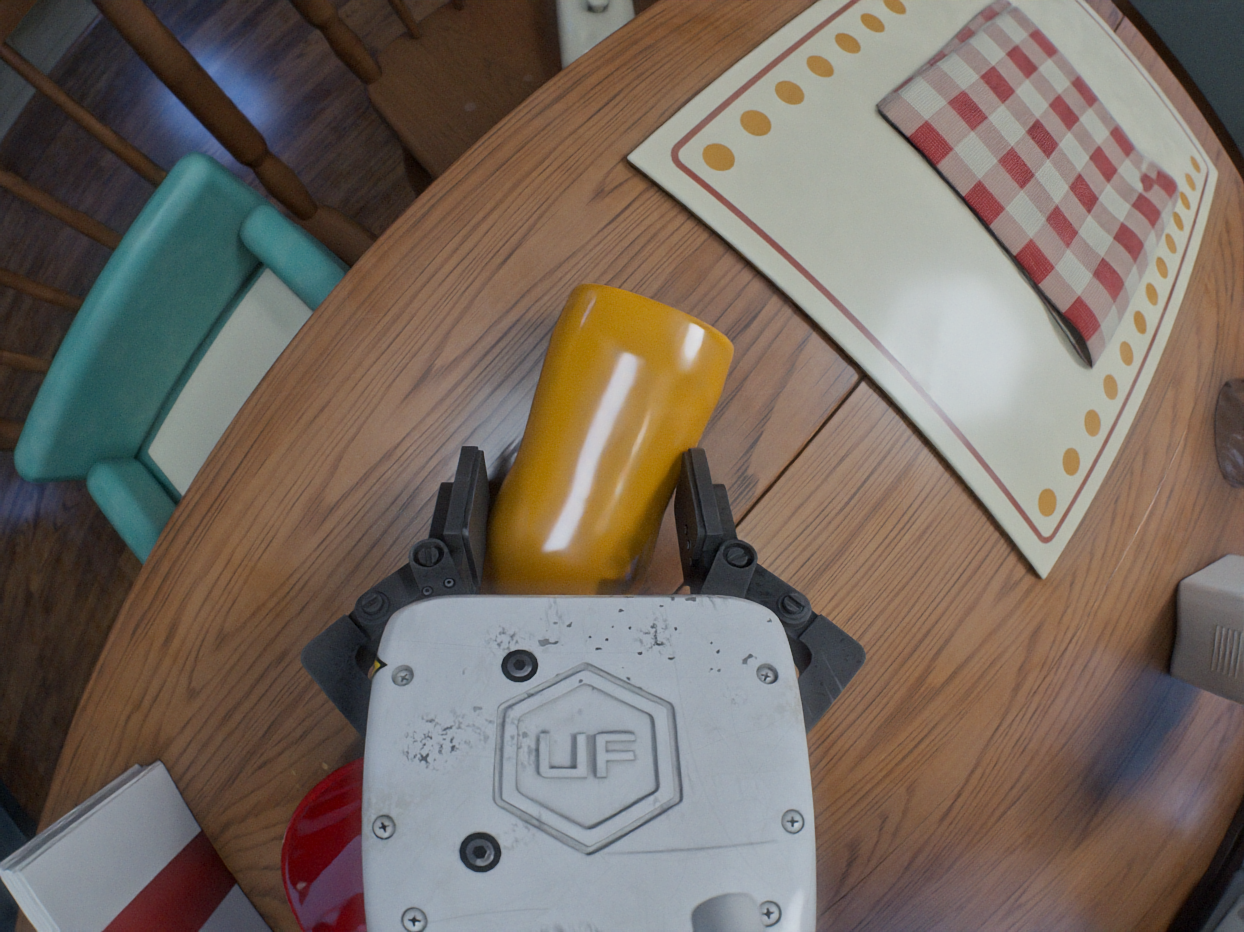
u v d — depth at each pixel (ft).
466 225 0.741
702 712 0.381
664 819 0.323
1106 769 0.847
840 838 0.808
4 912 1.887
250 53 2.989
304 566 0.745
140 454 1.370
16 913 2.000
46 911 0.340
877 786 0.807
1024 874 0.845
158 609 0.731
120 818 0.575
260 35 2.985
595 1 1.464
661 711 0.379
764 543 0.780
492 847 0.301
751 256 0.749
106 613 3.084
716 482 0.773
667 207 0.756
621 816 0.323
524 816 0.321
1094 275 0.749
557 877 0.292
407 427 0.747
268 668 0.746
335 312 0.735
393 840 0.302
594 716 0.376
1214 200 0.825
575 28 1.527
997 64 0.743
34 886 0.346
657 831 0.317
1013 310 0.775
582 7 1.524
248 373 1.375
